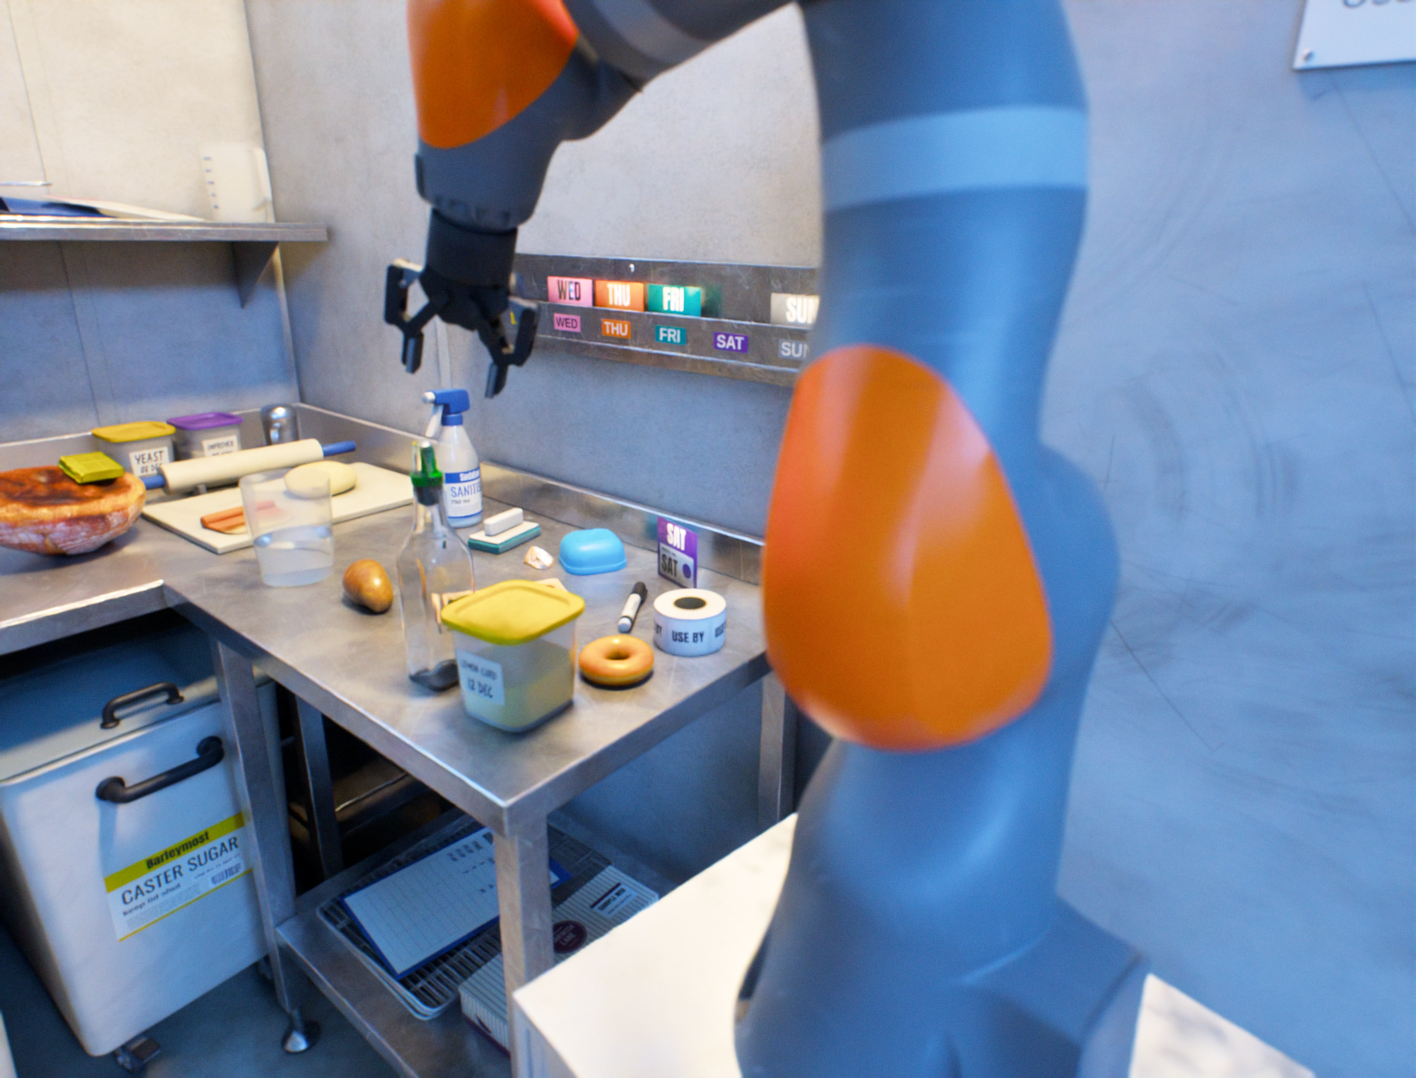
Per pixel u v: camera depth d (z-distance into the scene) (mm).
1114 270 792
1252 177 709
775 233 1121
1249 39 689
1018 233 388
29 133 1581
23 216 1457
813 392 426
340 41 1622
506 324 1461
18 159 1577
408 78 1521
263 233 1683
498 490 1613
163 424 1751
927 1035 492
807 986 529
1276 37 678
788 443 436
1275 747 804
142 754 1317
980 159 380
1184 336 769
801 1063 529
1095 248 798
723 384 1238
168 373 1845
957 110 376
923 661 387
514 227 754
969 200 384
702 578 1285
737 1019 607
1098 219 790
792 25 1035
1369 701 747
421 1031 1241
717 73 1118
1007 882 487
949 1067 497
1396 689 733
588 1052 593
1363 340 689
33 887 1252
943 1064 498
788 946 549
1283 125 688
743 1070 572
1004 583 391
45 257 1638
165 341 1827
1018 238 388
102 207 1548
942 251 390
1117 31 745
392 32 1518
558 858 1576
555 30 629
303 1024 1523
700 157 1167
